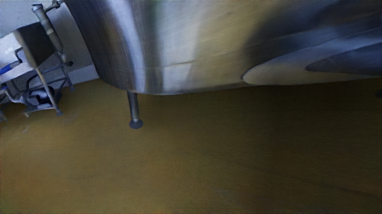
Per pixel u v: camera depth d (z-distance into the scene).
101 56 0.581
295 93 0.456
